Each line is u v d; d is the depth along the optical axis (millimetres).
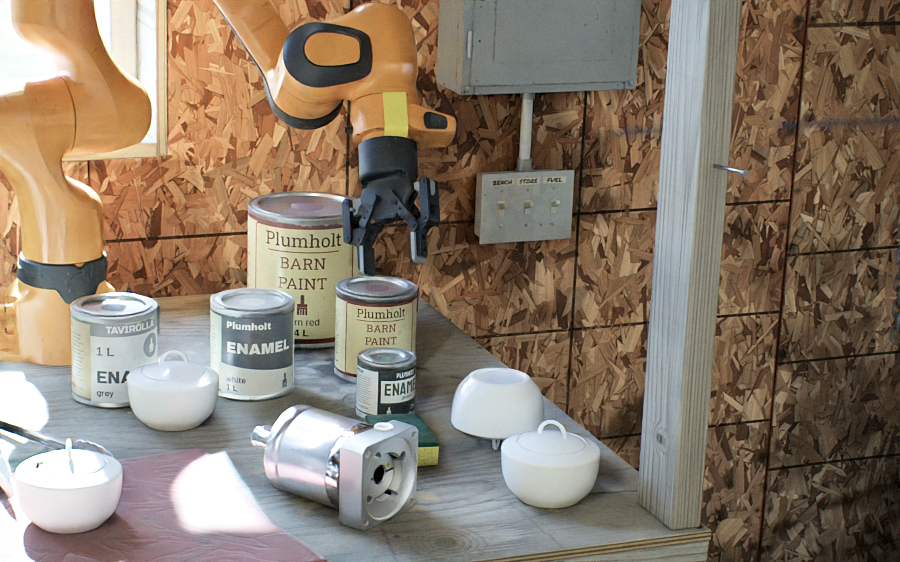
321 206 2736
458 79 2909
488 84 2911
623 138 3152
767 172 3272
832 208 3341
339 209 2725
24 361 2599
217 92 2877
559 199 3090
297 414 2156
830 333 3412
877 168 3353
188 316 2832
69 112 2516
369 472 2085
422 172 3036
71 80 2539
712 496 3415
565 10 2924
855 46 3268
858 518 3550
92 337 2414
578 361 3237
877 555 3591
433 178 3046
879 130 3333
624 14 2964
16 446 2298
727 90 1995
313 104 2430
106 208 2863
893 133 3345
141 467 2242
